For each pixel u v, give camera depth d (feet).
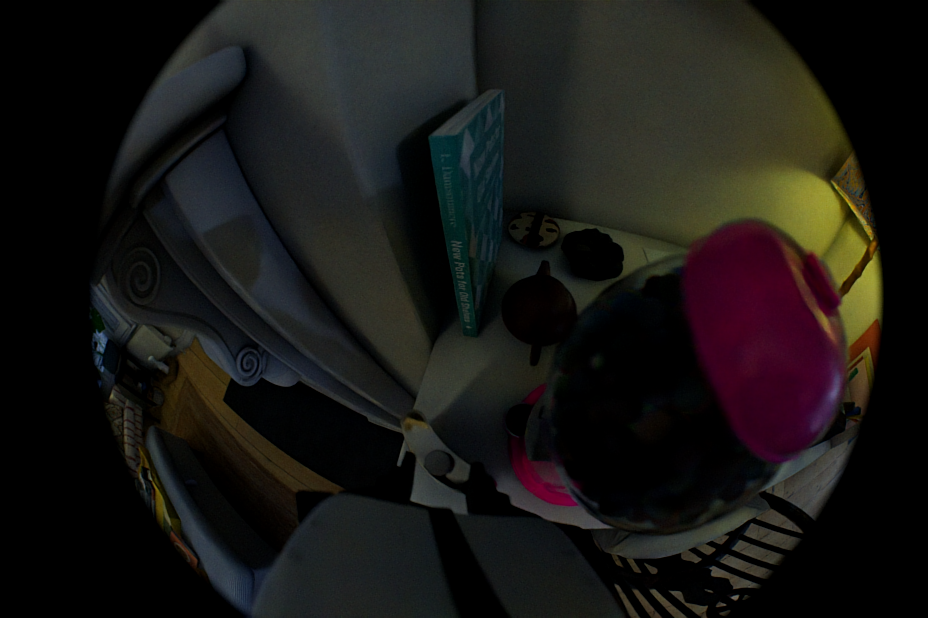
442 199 0.559
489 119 0.648
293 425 3.018
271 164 0.419
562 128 1.087
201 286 0.435
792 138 0.468
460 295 0.853
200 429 2.536
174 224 0.297
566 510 0.666
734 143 0.756
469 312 0.928
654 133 0.943
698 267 0.181
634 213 1.364
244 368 0.698
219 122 0.264
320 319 0.911
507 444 0.825
